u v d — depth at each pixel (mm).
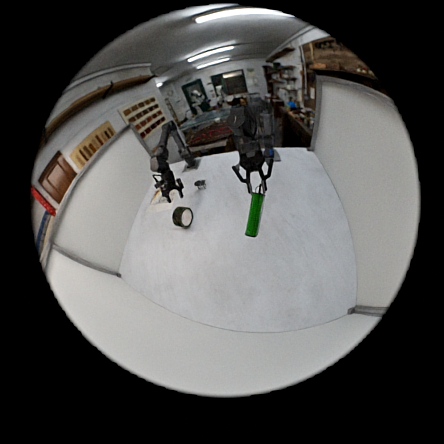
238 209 627
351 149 312
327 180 568
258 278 409
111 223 590
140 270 535
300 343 123
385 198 141
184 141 2433
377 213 185
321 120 499
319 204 507
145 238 669
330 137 467
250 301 358
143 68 788
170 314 338
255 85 3351
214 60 2033
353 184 345
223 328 300
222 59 2004
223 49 1169
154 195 906
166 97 3928
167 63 1189
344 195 430
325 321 182
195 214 680
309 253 400
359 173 290
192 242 580
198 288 435
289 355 84
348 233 364
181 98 4041
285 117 1481
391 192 107
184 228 642
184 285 452
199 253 537
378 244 155
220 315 342
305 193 569
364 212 269
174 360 72
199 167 947
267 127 608
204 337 217
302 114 1243
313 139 659
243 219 587
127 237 718
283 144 1959
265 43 884
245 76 3058
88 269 282
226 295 395
